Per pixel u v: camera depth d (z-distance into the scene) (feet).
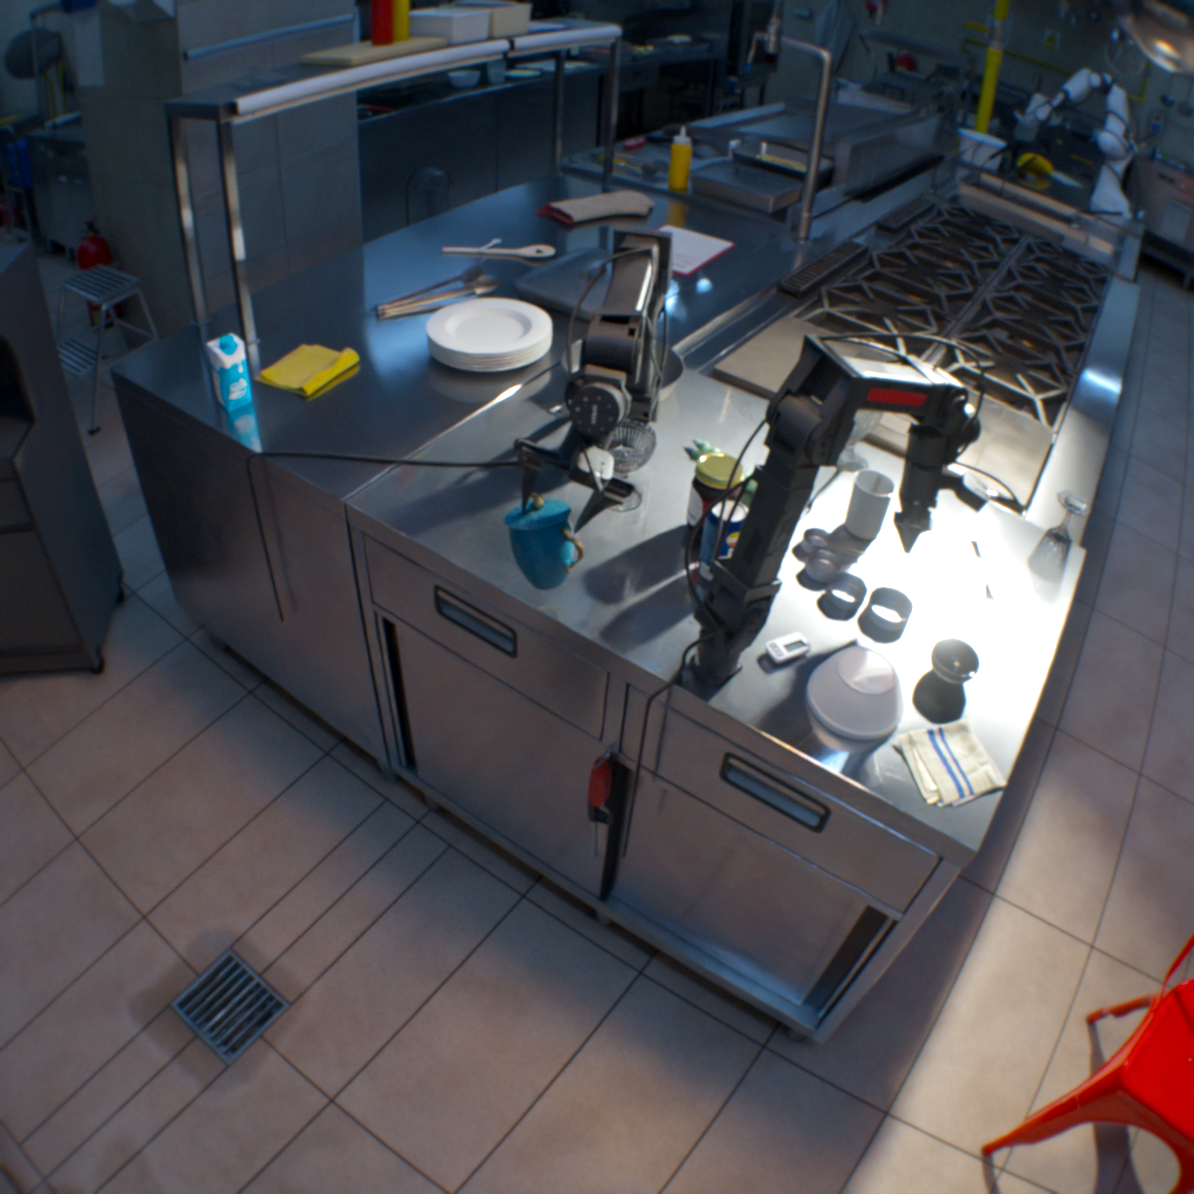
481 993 5.688
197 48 7.917
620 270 3.840
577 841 5.314
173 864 6.177
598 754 4.630
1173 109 16.891
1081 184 12.206
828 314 6.706
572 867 5.557
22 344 5.728
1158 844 6.584
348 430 5.258
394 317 6.381
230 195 5.242
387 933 5.965
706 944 5.266
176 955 5.634
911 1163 4.772
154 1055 5.045
